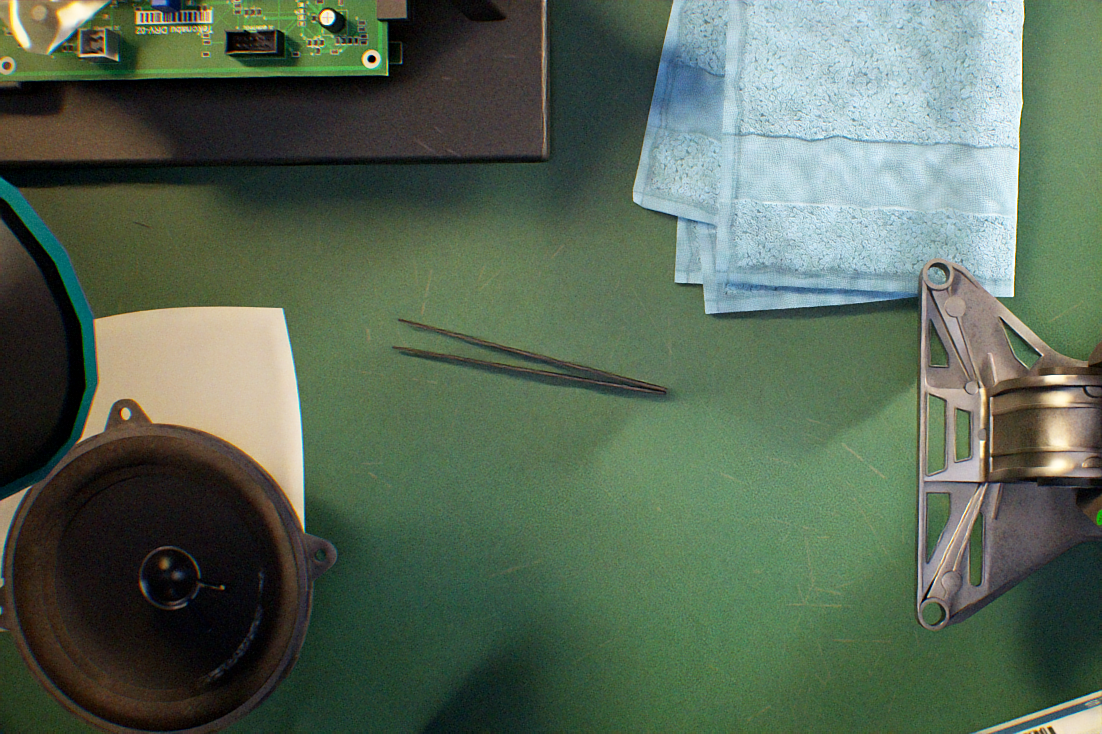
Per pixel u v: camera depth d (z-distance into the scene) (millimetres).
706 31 701
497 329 713
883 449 713
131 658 673
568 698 713
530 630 713
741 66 697
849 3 697
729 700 713
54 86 695
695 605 713
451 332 707
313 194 713
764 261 699
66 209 713
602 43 713
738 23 697
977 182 690
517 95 695
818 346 713
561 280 713
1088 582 713
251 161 696
